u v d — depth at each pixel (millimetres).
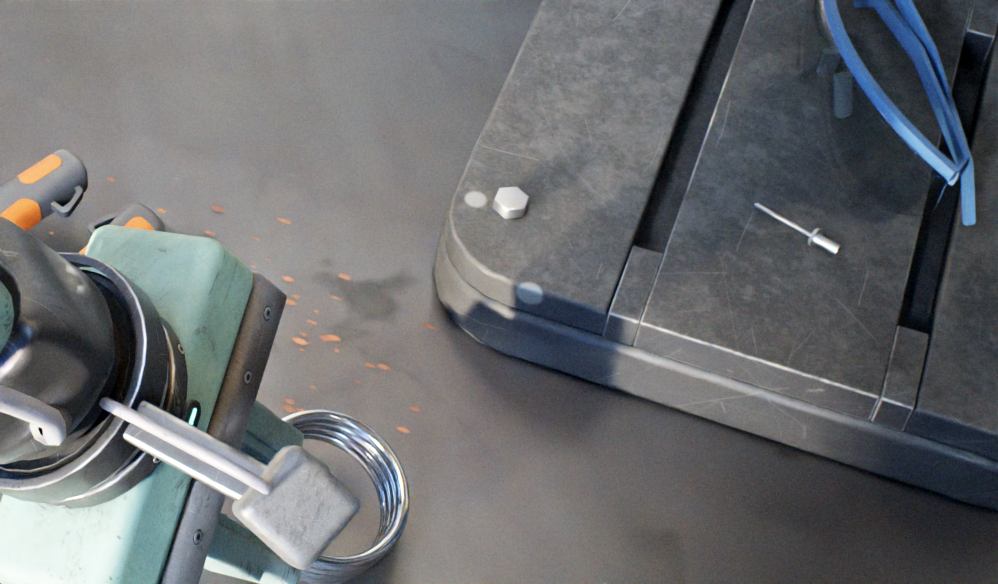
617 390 740
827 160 767
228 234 792
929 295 739
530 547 691
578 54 808
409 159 822
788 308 715
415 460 716
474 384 741
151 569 550
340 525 489
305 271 779
